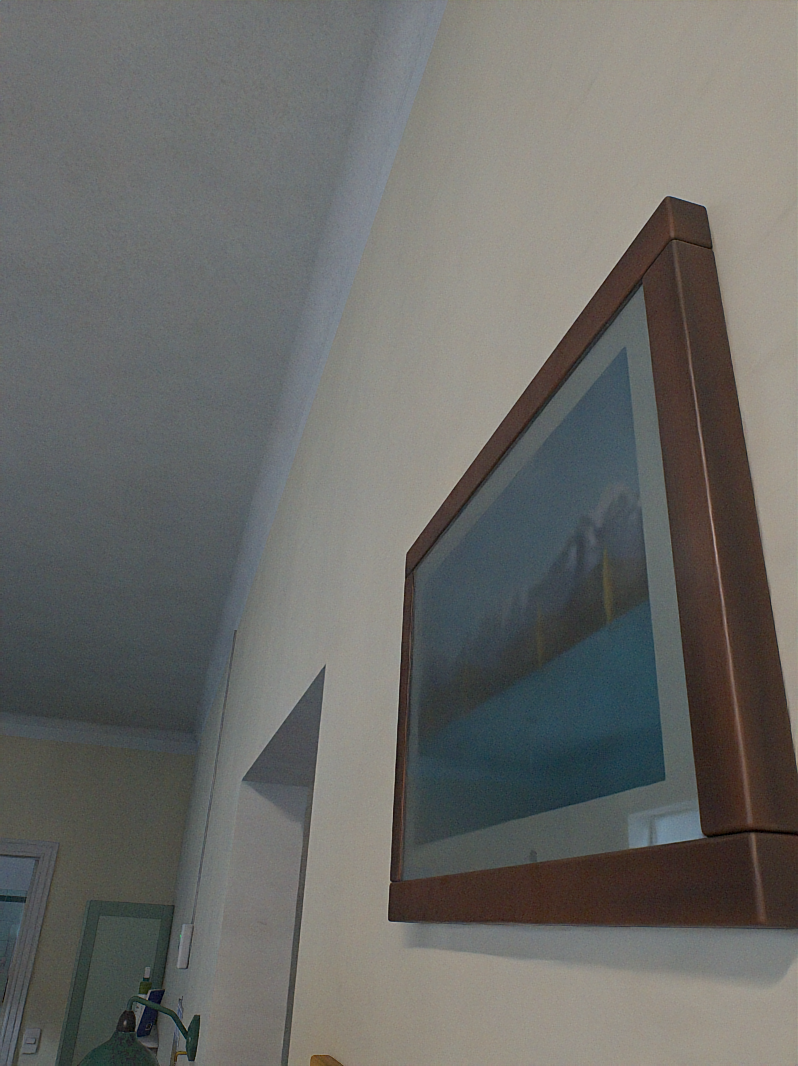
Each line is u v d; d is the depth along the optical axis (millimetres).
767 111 280
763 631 229
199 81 1185
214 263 1515
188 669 3973
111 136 1276
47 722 5138
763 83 285
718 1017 228
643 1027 260
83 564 2850
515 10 633
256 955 1669
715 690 225
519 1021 343
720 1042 225
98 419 2012
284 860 1760
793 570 230
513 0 644
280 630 1530
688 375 266
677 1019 245
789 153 264
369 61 1145
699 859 220
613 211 391
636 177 372
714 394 263
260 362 1776
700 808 223
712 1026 229
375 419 927
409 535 677
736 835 208
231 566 2799
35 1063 4415
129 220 1430
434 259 766
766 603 234
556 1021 313
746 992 219
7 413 2007
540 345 456
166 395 1905
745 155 288
